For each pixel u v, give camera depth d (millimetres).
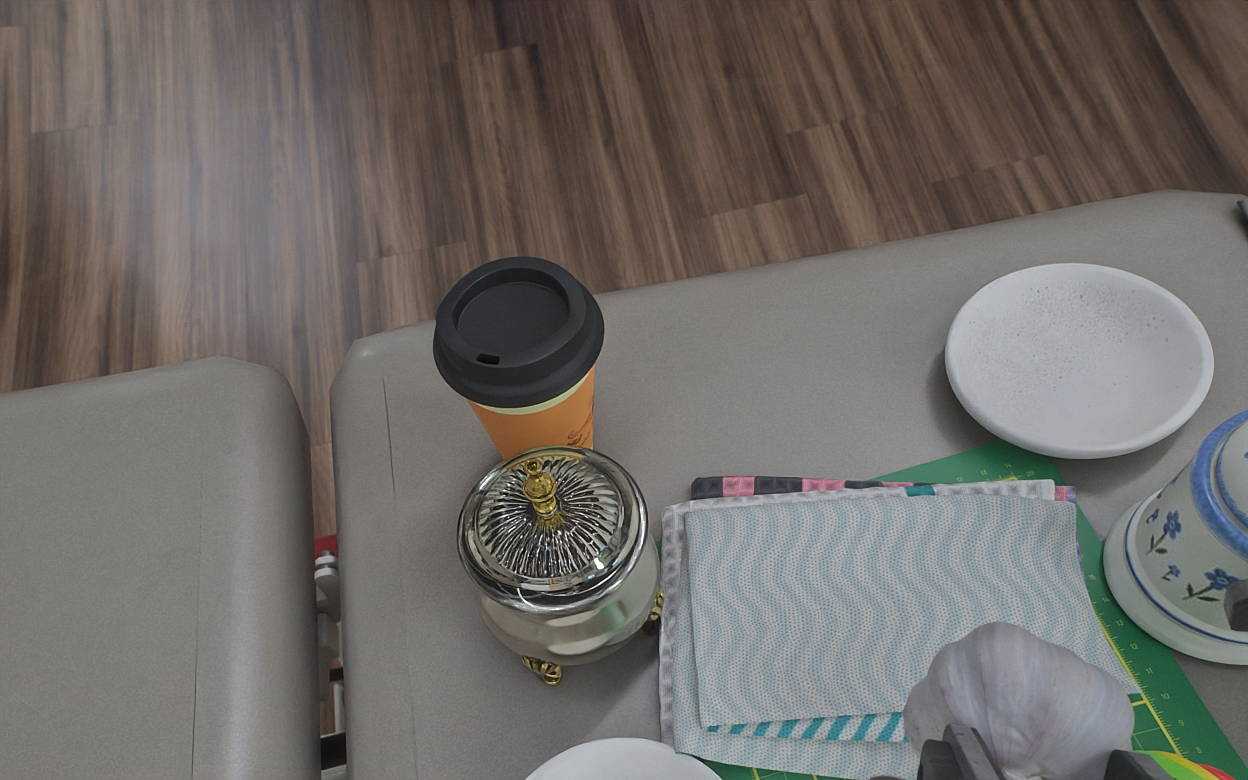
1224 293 509
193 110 1652
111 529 526
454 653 470
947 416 495
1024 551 430
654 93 1548
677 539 456
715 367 528
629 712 444
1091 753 233
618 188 1468
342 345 1393
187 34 1735
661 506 492
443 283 1424
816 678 414
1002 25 1509
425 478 520
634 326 549
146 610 502
